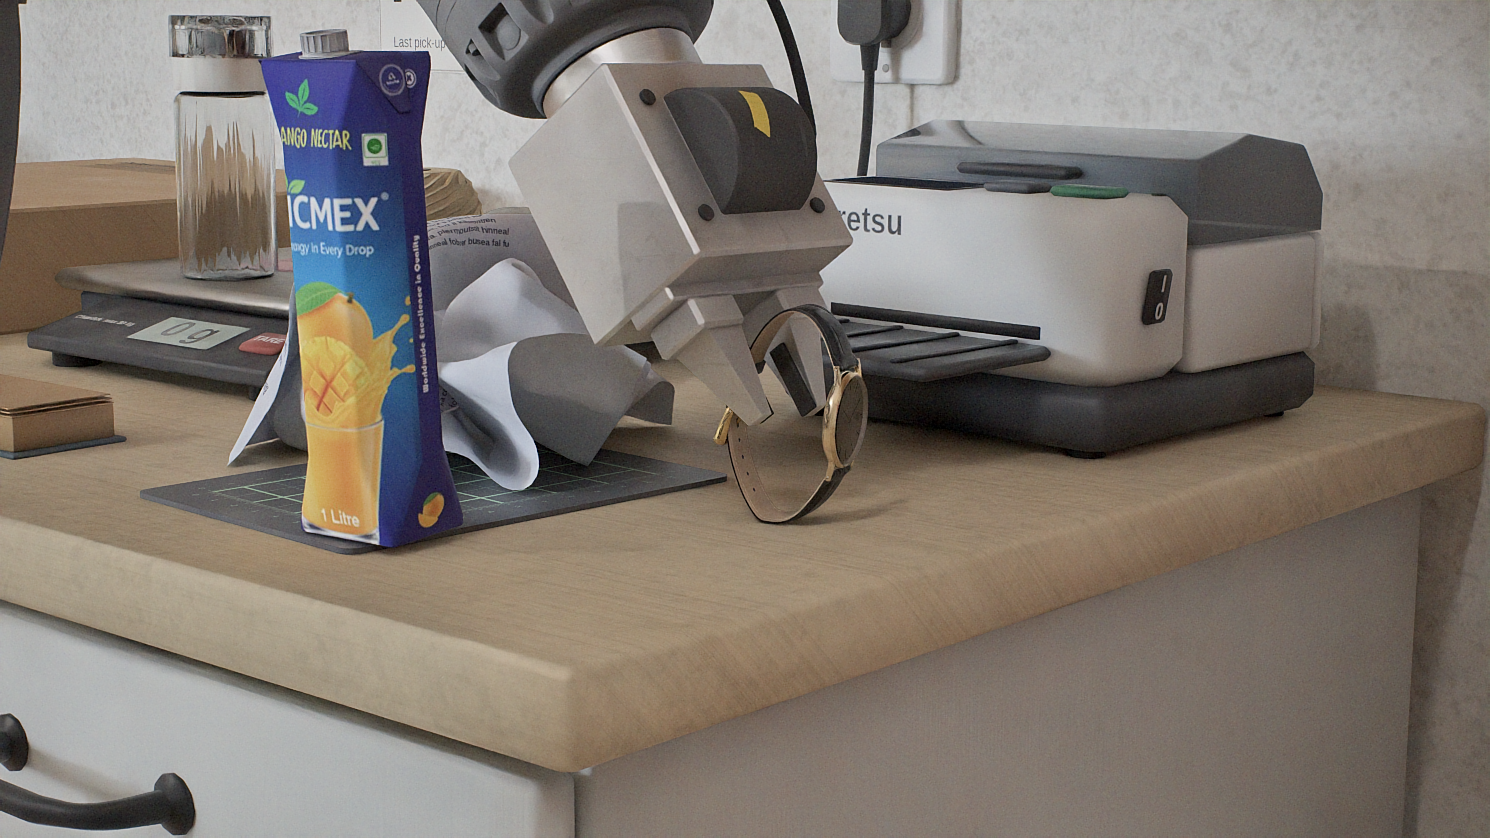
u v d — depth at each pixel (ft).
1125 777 2.961
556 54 2.686
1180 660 3.033
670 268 2.553
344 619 2.267
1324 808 3.409
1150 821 3.023
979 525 2.664
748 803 2.385
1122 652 2.918
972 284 3.123
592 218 2.627
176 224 4.405
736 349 2.602
